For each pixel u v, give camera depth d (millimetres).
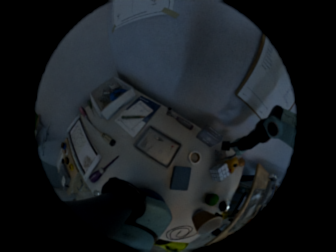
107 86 464
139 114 379
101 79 450
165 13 92
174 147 318
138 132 336
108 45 304
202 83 254
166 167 263
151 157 288
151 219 65
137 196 86
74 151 238
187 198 212
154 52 257
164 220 66
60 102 195
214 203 153
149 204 86
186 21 103
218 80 207
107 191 73
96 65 340
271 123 51
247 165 344
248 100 158
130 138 328
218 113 297
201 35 125
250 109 178
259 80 93
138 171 263
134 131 336
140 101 421
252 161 287
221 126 331
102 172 219
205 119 372
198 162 275
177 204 198
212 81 224
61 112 225
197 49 170
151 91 475
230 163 234
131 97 397
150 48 247
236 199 347
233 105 225
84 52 189
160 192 226
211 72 203
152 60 295
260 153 211
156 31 171
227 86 198
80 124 330
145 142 310
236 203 314
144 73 388
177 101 407
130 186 94
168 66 281
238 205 284
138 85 508
